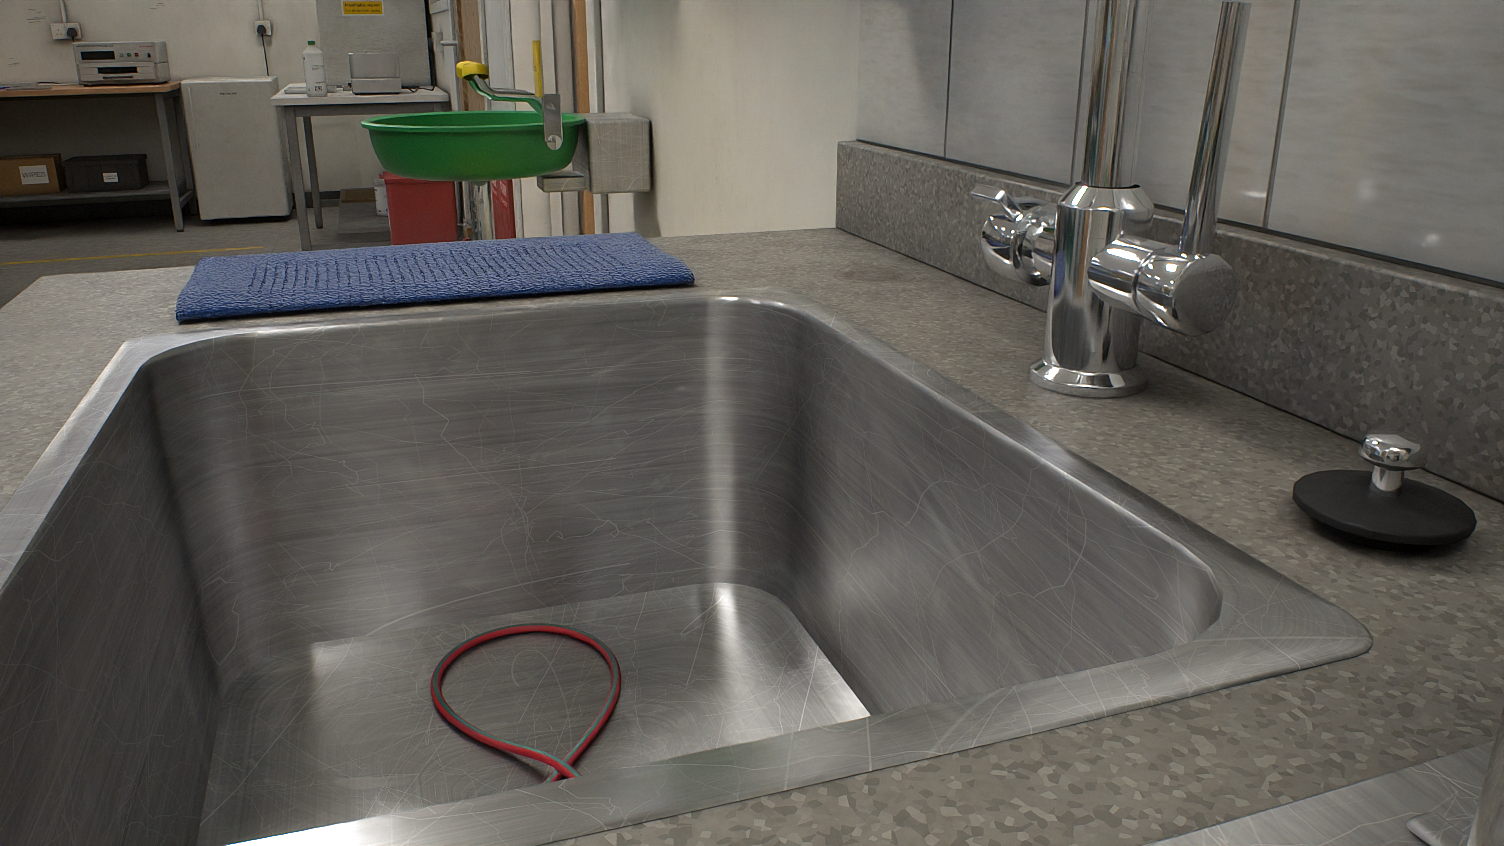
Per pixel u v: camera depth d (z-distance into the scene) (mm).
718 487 696
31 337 577
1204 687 268
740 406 678
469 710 585
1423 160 408
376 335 601
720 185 1250
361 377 605
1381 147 425
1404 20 408
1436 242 407
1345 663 279
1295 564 333
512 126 1375
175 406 552
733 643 651
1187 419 459
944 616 493
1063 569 402
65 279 715
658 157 1500
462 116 1618
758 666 628
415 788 524
